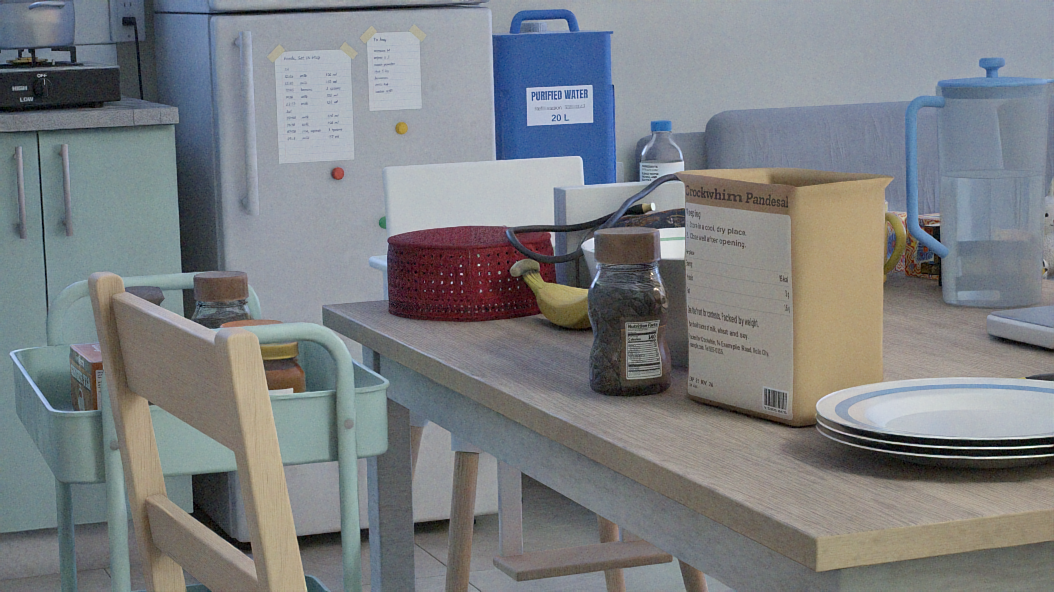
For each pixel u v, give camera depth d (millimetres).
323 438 2155
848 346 1825
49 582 4259
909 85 5426
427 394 2372
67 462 2088
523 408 1971
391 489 2553
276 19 4253
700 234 1893
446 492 4488
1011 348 2162
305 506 4388
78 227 4208
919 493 1580
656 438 1791
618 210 2455
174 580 1999
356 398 2161
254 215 4283
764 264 1820
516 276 2436
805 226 1791
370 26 4317
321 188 4323
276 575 1634
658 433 1810
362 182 4350
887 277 2678
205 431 1747
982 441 1624
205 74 4318
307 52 4280
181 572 2001
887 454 1699
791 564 1600
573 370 2108
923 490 1588
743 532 1569
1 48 4253
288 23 4261
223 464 2127
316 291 4344
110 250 4234
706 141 5075
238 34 4230
